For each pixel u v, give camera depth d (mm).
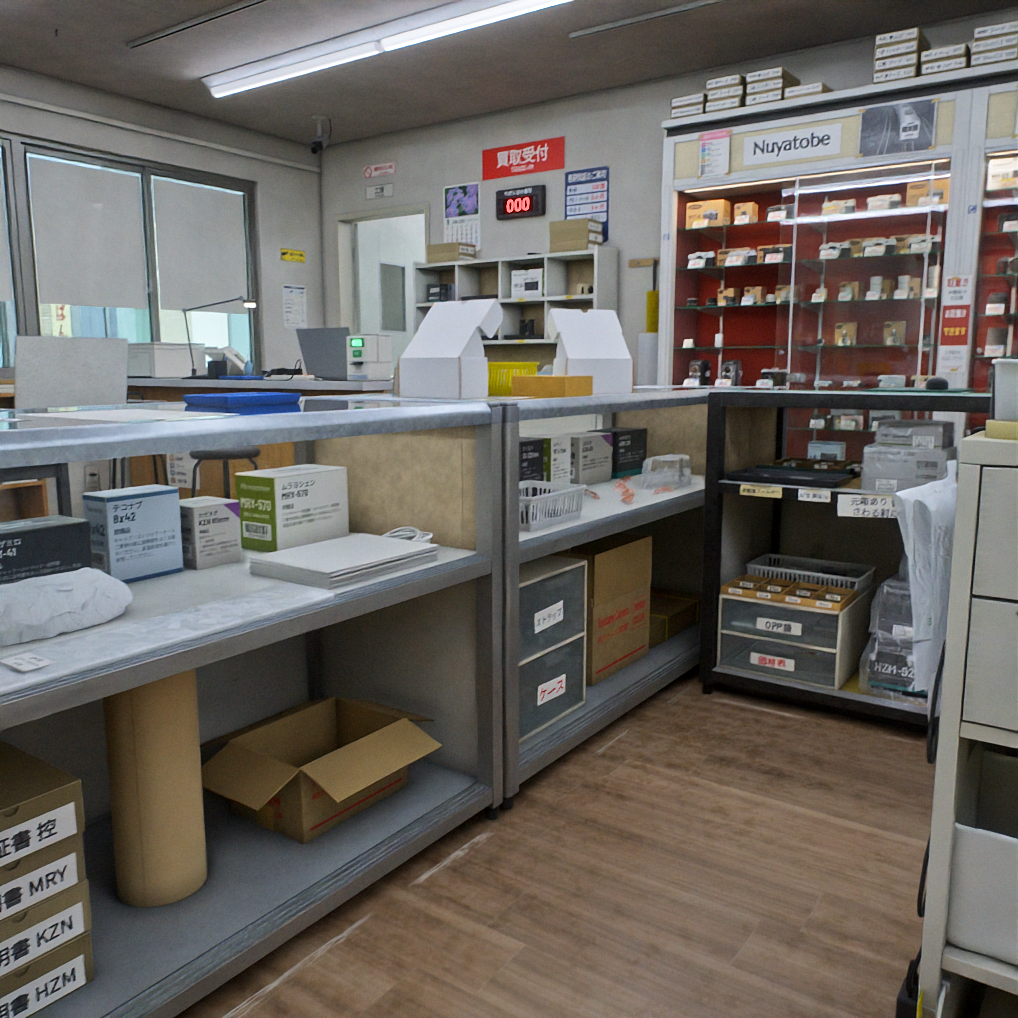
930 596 1367
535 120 5267
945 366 3750
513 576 1929
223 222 5781
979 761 1148
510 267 5339
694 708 2600
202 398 1747
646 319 4944
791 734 2417
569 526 2200
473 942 1549
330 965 1491
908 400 2272
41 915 1260
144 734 1465
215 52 4378
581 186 5146
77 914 1304
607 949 1530
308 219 6282
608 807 2020
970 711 952
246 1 3746
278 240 6083
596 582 2500
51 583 1315
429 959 1505
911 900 1669
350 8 3839
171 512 1695
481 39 4208
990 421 926
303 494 1927
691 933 1573
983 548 925
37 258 4868
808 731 2437
